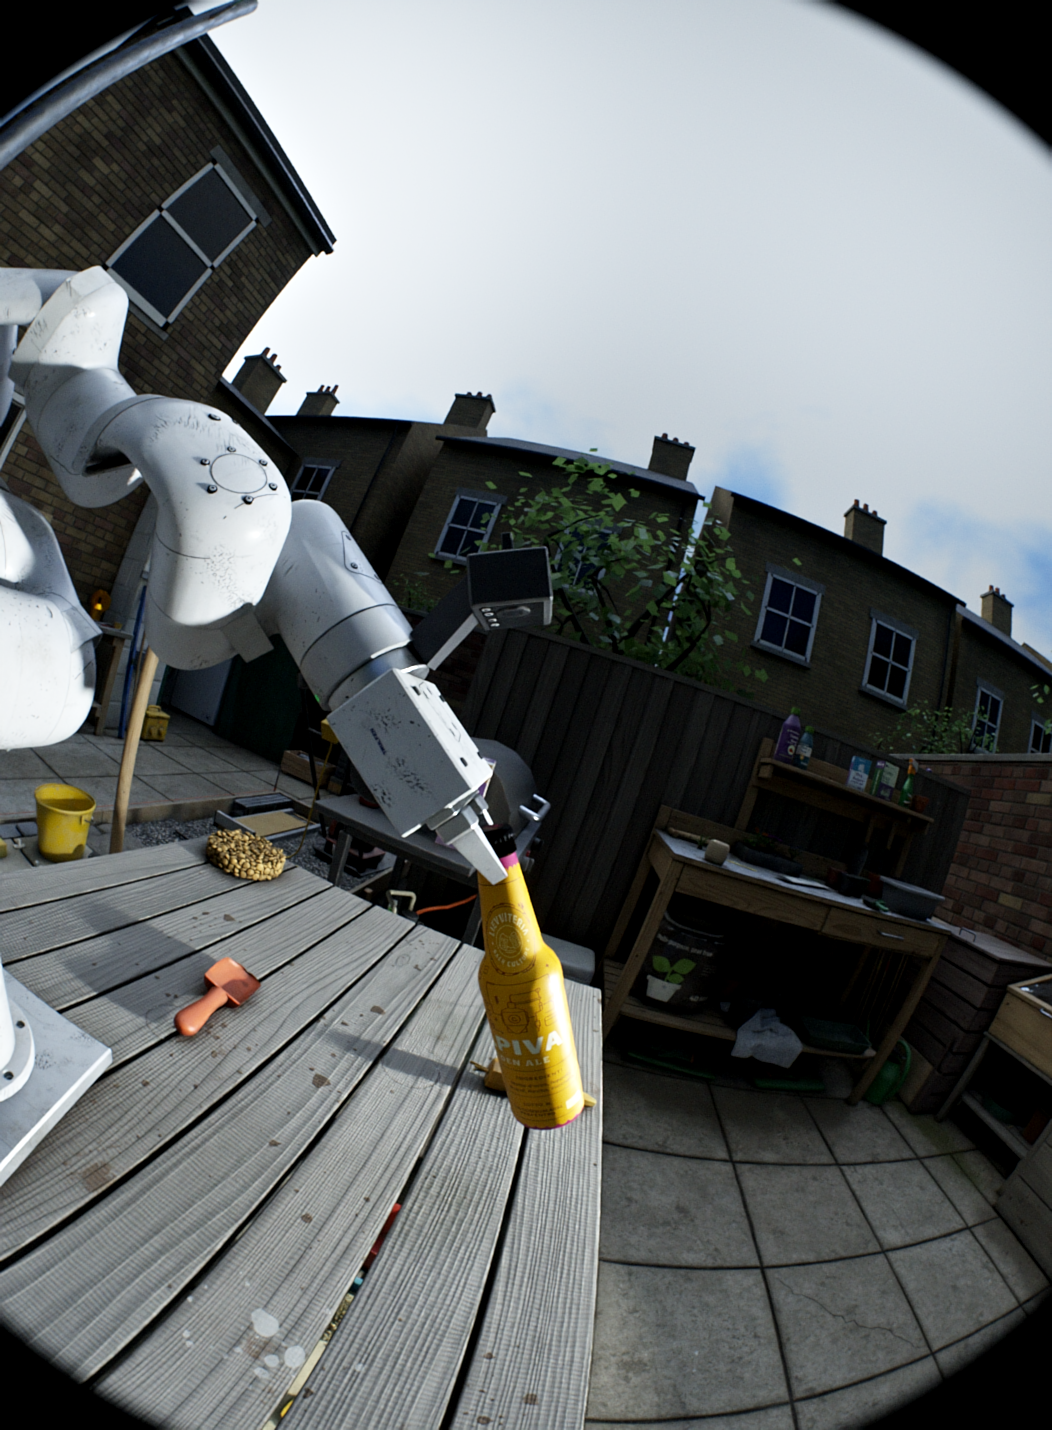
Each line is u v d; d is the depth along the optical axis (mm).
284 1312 101
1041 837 1490
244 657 289
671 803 2024
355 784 278
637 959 1468
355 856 2734
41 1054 174
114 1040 249
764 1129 1154
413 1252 183
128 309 1887
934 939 1269
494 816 1136
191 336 2582
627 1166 960
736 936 1941
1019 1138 593
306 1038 381
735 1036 1439
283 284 3088
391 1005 494
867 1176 818
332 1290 131
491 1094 389
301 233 2799
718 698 2018
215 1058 298
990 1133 826
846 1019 1602
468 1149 304
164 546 189
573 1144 337
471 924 1141
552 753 2114
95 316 160
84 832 1225
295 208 2503
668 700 2046
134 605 2997
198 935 459
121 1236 95
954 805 1768
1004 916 1592
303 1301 115
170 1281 85
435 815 251
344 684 272
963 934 1504
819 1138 1075
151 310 2070
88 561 2703
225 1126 233
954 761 2535
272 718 4373
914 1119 1091
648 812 2036
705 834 1927
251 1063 314
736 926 1938
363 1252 171
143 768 2686
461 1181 265
